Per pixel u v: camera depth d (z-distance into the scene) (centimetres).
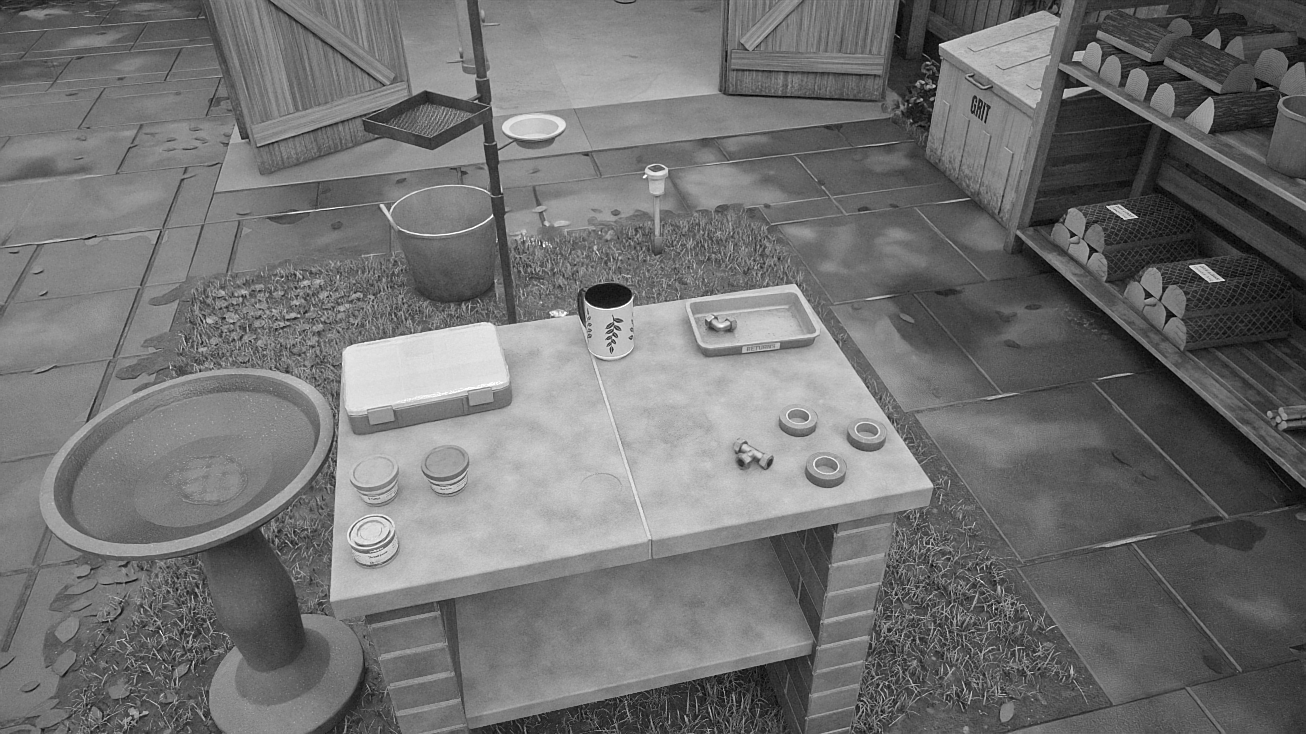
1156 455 260.8
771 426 151.8
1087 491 249.9
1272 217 319.7
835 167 413.2
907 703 199.5
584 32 570.2
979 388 285.8
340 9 401.3
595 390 160.0
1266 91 257.9
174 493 163.6
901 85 492.9
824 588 157.4
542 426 152.6
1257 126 260.3
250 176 412.3
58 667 208.9
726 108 468.9
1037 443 265.5
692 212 381.1
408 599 127.8
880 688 202.5
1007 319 315.0
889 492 139.4
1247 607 218.4
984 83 362.5
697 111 466.2
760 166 414.8
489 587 130.3
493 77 509.0
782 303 179.6
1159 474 254.7
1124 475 254.6
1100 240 311.4
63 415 281.0
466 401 152.8
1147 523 240.3
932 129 409.7
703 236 364.0
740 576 180.5
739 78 474.9
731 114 462.5
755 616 172.8
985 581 224.1
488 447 148.6
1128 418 273.8
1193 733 192.9
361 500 139.4
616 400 157.7
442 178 409.0
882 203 384.8
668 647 167.6
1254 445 263.4
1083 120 328.0
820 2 446.6
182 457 171.1
